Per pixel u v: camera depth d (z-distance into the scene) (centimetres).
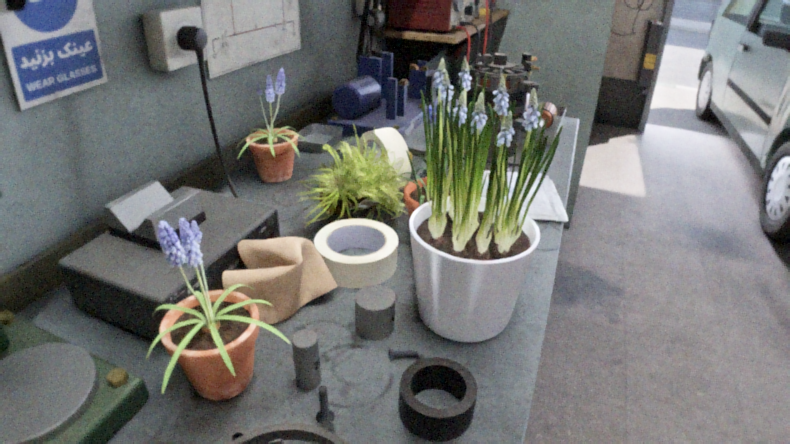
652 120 422.0
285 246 54.2
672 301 197.2
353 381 48.3
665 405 149.6
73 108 58.5
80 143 60.7
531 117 39.3
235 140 91.9
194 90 78.8
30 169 54.6
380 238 66.8
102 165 64.8
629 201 278.2
